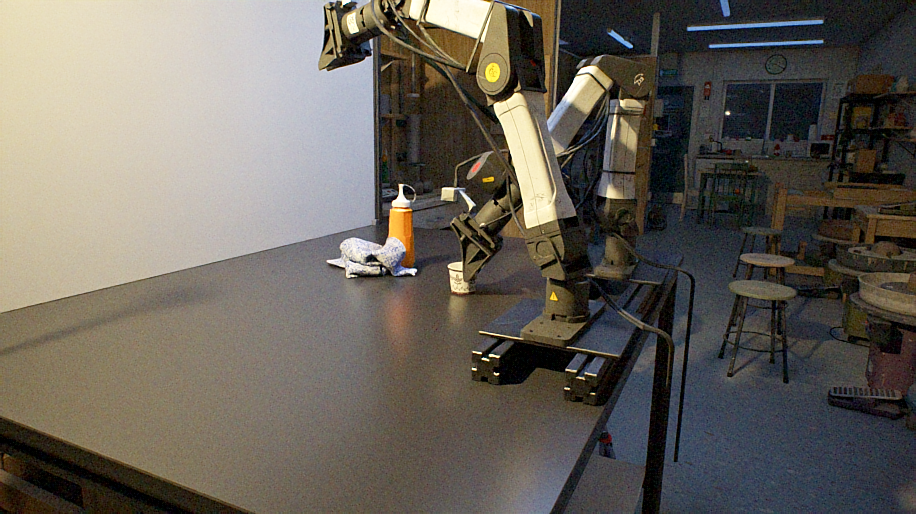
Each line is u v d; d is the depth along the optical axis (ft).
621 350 2.484
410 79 12.180
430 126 12.602
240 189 4.770
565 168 18.144
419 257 4.924
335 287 3.946
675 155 33.264
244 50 4.663
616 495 5.296
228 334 3.016
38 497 5.164
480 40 2.838
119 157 3.816
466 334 3.085
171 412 2.186
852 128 20.711
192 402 2.268
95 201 3.702
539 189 2.740
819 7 20.421
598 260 4.234
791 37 26.678
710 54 31.577
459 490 1.746
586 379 2.295
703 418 8.351
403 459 1.904
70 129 3.521
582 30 25.932
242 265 4.518
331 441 2.005
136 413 2.173
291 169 5.288
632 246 3.926
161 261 4.175
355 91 6.032
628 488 5.404
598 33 26.629
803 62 29.790
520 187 2.819
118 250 3.874
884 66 22.343
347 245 4.382
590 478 5.549
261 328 3.115
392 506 1.666
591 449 2.287
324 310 3.443
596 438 2.179
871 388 9.055
